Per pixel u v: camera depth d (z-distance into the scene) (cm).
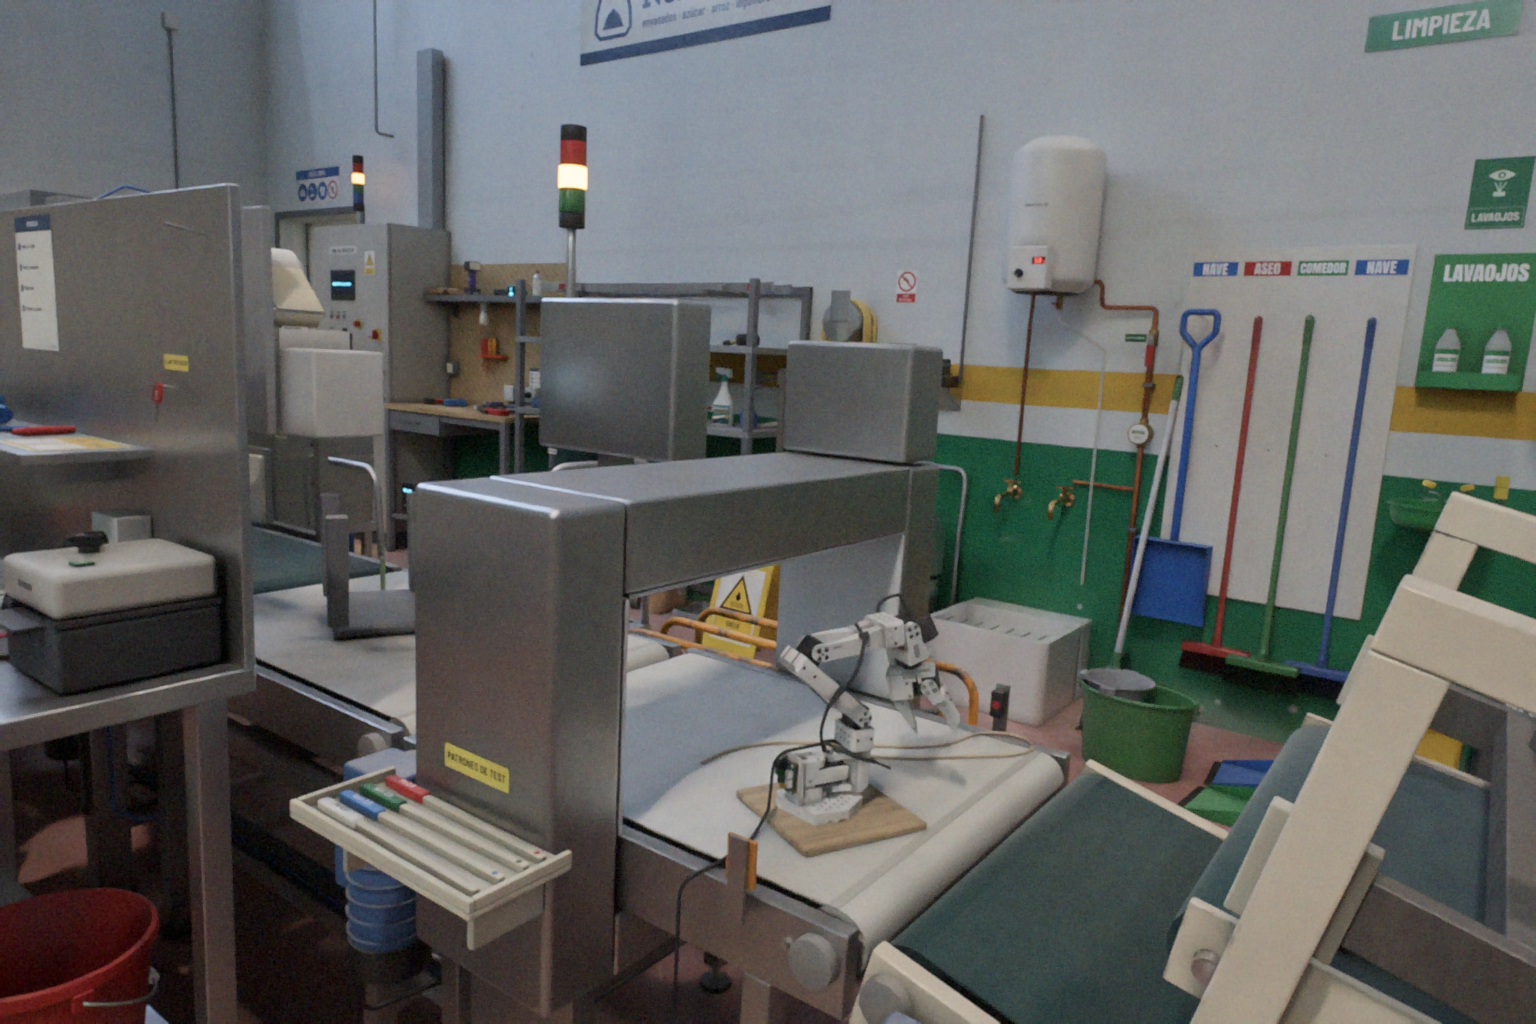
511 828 116.7
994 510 397.6
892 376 168.4
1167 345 371.3
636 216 522.5
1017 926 111.7
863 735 129.2
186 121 686.4
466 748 120.4
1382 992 78.7
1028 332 399.7
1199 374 364.5
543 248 567.0
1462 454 321.1
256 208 201.7
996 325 410.3
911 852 122.6
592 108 533.6
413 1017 192.5
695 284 468.7
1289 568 353.2
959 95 410.1
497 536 112.9
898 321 437.0
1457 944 71.4
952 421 426.3
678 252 507.8
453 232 613.4
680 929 119.0
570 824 115.3
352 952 141.5
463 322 613.5
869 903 111.4
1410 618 66.6
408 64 623.3
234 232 123.6
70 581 117.6
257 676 175.8
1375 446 334.1
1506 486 301.9
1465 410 319.5
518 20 560.7
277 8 704.6
